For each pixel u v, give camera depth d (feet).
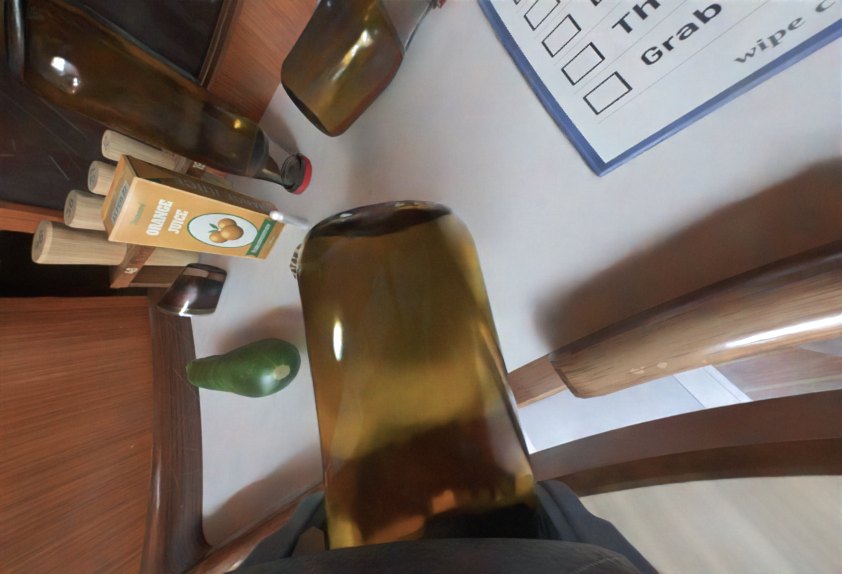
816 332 0.284
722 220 0.386
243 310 1.080
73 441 1.000
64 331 1.120
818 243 0.354
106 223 0.753
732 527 0.337
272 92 1.071
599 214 0.452
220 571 0.743
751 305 0.299
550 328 0.474
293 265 0.880
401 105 0.719
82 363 1.097
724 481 0.339
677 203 0.408
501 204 0.542
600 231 0.449
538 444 2.334
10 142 1.314
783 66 0.377
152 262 1.136
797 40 0.374
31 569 0.884
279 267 0.976
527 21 0.540
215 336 1.173
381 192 0.732
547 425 2.307
